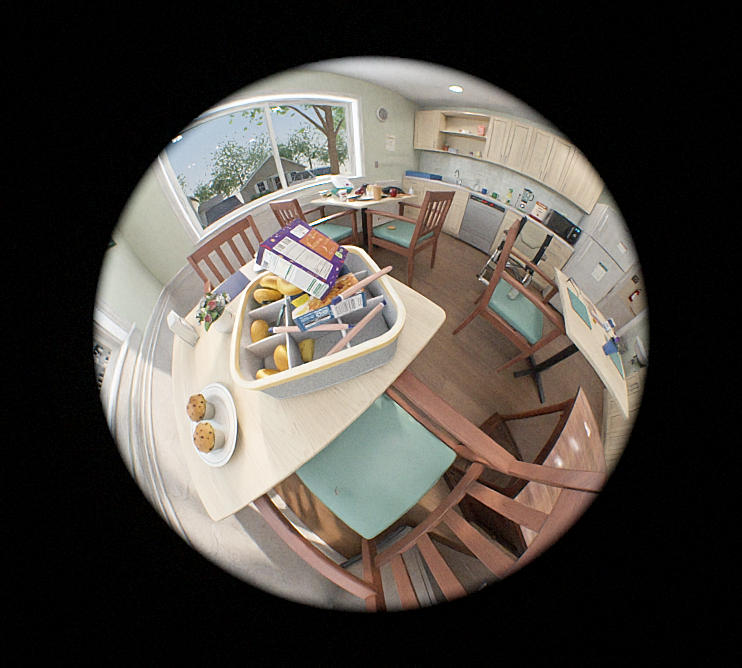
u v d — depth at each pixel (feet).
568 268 2.939
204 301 0.929
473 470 1.031
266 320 1.125
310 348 1.037
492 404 2.876
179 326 0.942
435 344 3.801
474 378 3.266
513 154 2.125
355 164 4.533
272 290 1.071
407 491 1.171
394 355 1.067
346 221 6.418
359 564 0.813
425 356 3.645
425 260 5.770
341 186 4.309
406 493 1.158
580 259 2.212
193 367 1.031
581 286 2.698
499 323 2.591
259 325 0.985
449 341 3.828
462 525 0.541
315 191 4.317
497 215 4.452
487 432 2.299
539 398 2.695
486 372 3.312
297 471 1.292
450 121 2.707
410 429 1.570
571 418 0.710
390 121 3.031
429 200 2.428
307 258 0.691
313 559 0.358
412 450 1.437
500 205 4.089
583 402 0.737
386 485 1.229
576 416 0.694
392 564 0.433
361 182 5.242
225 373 1.018
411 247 3.640
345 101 1.699
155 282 1.684
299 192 3.946
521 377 3.110
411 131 3.862
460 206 5.556
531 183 2.806
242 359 0.780
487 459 0.789
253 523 0.913
